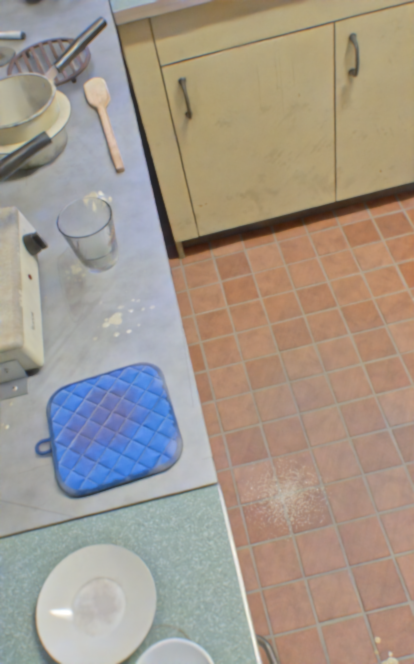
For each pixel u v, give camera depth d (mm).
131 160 1251
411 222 2236
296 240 2267
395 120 1996
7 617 798
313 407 1894
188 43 1696
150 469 870
